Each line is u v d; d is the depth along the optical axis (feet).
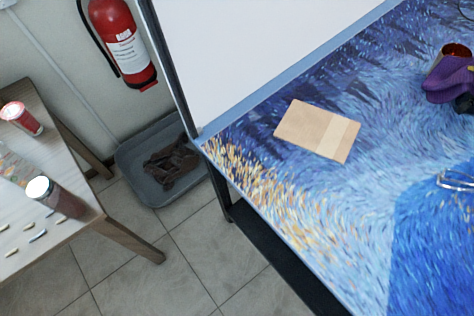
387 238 2.313
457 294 2.096
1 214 2.824
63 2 3.475
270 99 3.069
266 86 3.164
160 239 5.110
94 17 3.390
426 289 2.122
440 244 2.265
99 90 4.581
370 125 2.834
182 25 1.992
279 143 2.803
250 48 2.623
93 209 2.787
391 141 2.734
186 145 5.997
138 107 5.326
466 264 2.186
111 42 3.640
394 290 2.132
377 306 2.089
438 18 3.503
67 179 2.965
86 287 4.800
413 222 2.360
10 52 3.491
